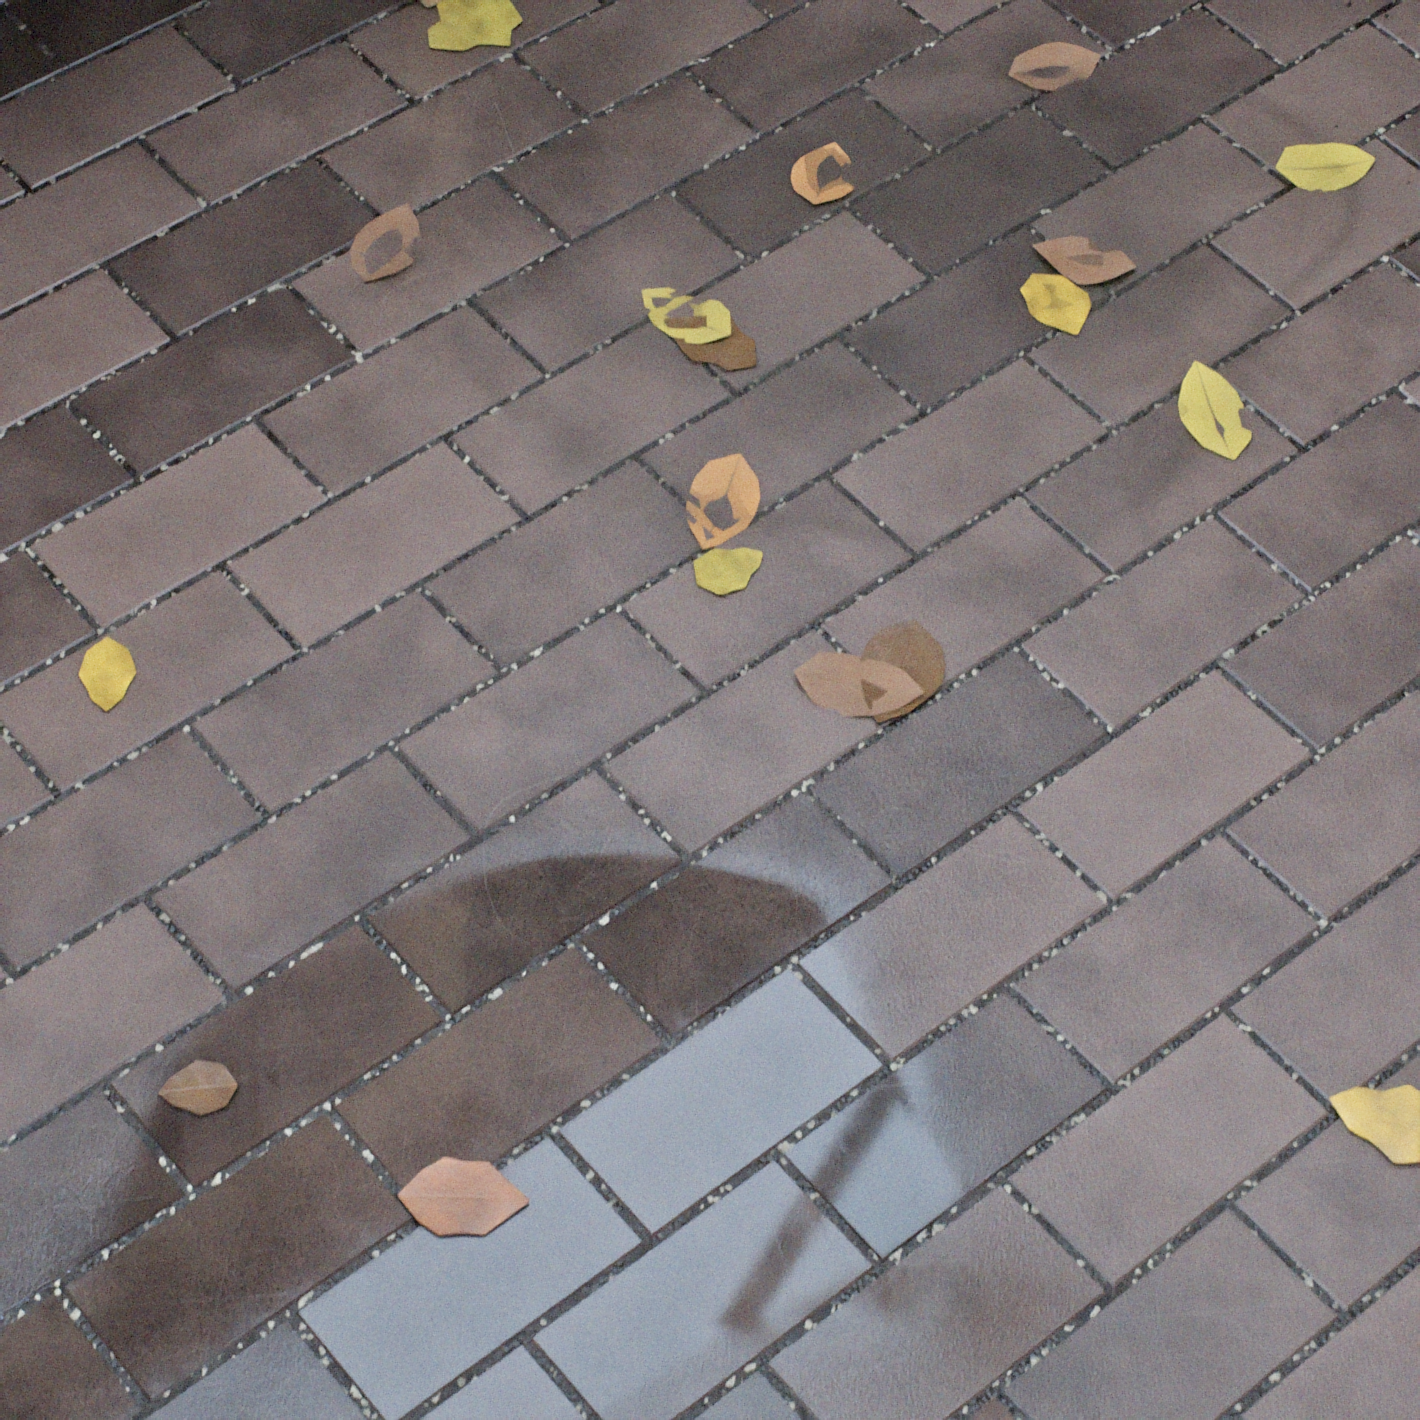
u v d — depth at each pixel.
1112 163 3.370
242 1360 2.486
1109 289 3.255
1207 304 3.244
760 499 3.059
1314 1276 2.566
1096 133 3.397
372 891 2.762
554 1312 2.523
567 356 3.166
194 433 3.085
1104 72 3.458
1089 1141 2.635
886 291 3.239
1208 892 2.794
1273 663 2.956
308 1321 2.509
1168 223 3.316
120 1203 2.567
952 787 2.855
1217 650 2.964
